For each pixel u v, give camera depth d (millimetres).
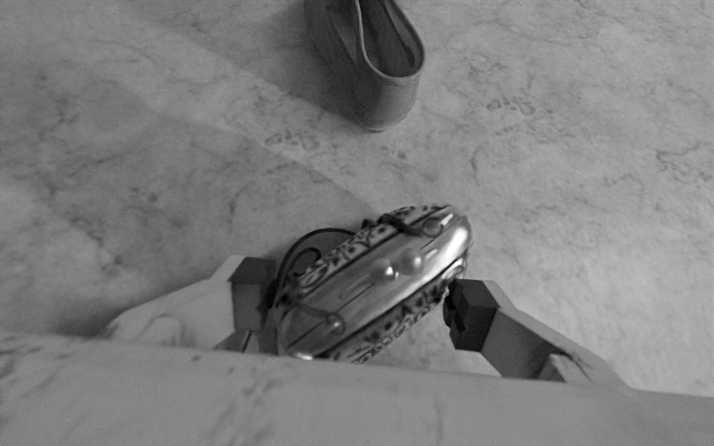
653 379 124
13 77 153
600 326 129
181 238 132
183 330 71
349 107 158
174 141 146
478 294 88
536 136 158
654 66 177
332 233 136
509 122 160
